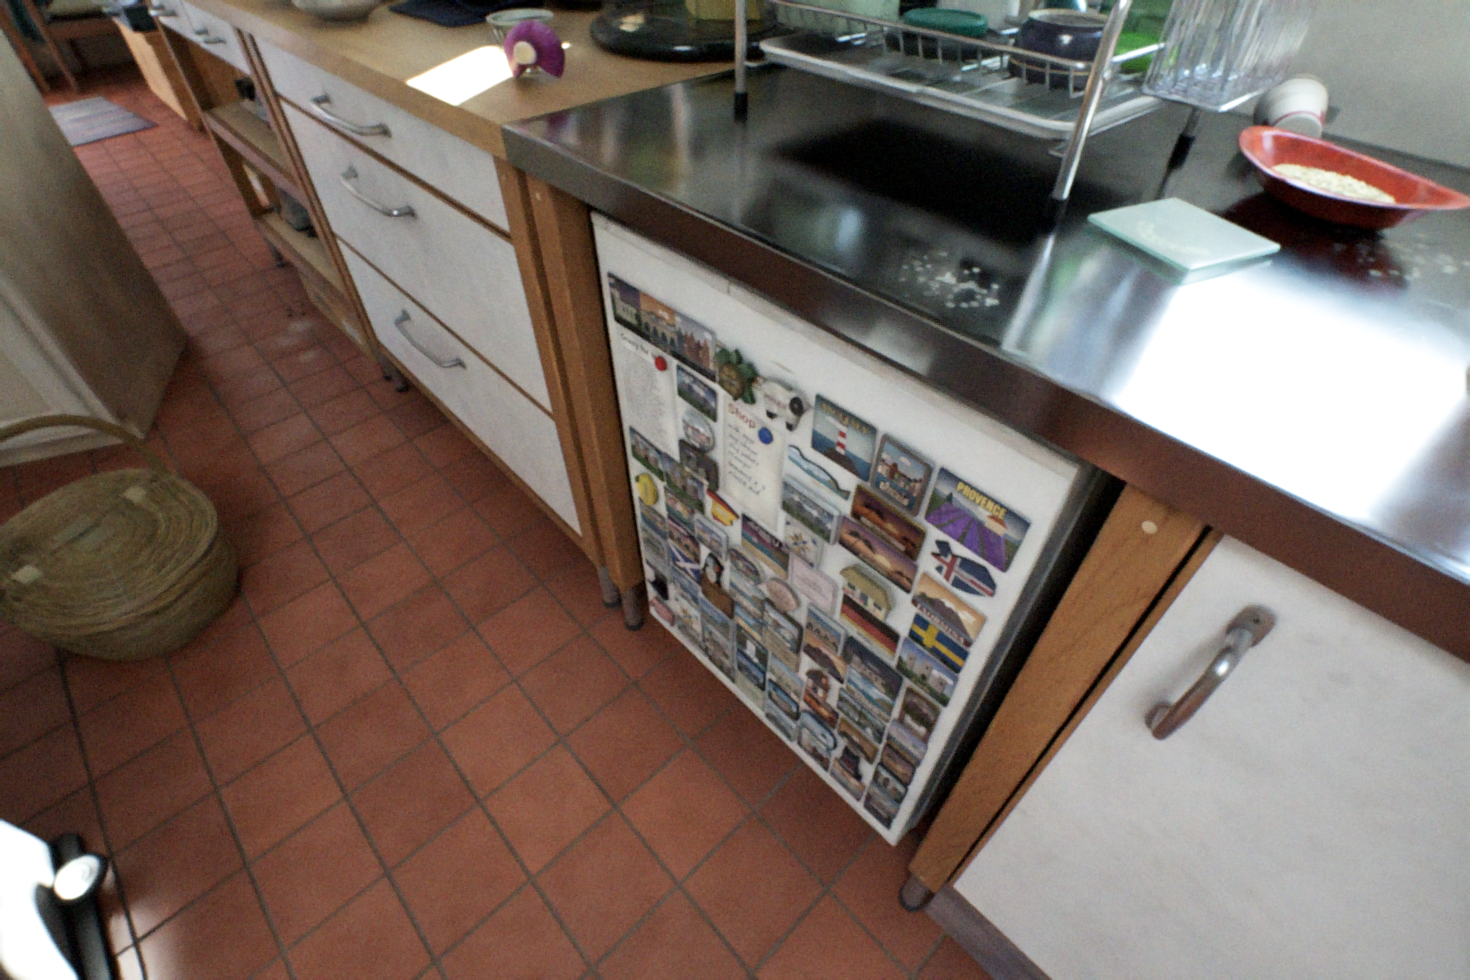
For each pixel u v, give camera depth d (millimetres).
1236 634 383
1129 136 690
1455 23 607
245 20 1174
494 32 1008
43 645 1281
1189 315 436
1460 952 381
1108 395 371
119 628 1158
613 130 686
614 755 1144
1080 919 660
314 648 1285
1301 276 477
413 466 1648
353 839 1043
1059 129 517
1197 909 529
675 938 955
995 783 642
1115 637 452
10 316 1351
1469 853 351
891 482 581
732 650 1036
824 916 976
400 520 1522
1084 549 694
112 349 1663
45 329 1410
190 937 944
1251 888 477
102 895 979
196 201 2807
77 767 1114
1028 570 522
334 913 972
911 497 571
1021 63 527
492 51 922
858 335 473
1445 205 480
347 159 1185
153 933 946
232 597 1362
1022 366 391
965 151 650
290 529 1500
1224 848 478
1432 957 396
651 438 892
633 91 783
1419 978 409
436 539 1483
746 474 759
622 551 1141
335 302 1884
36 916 882
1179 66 472
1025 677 537
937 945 952
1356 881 411
